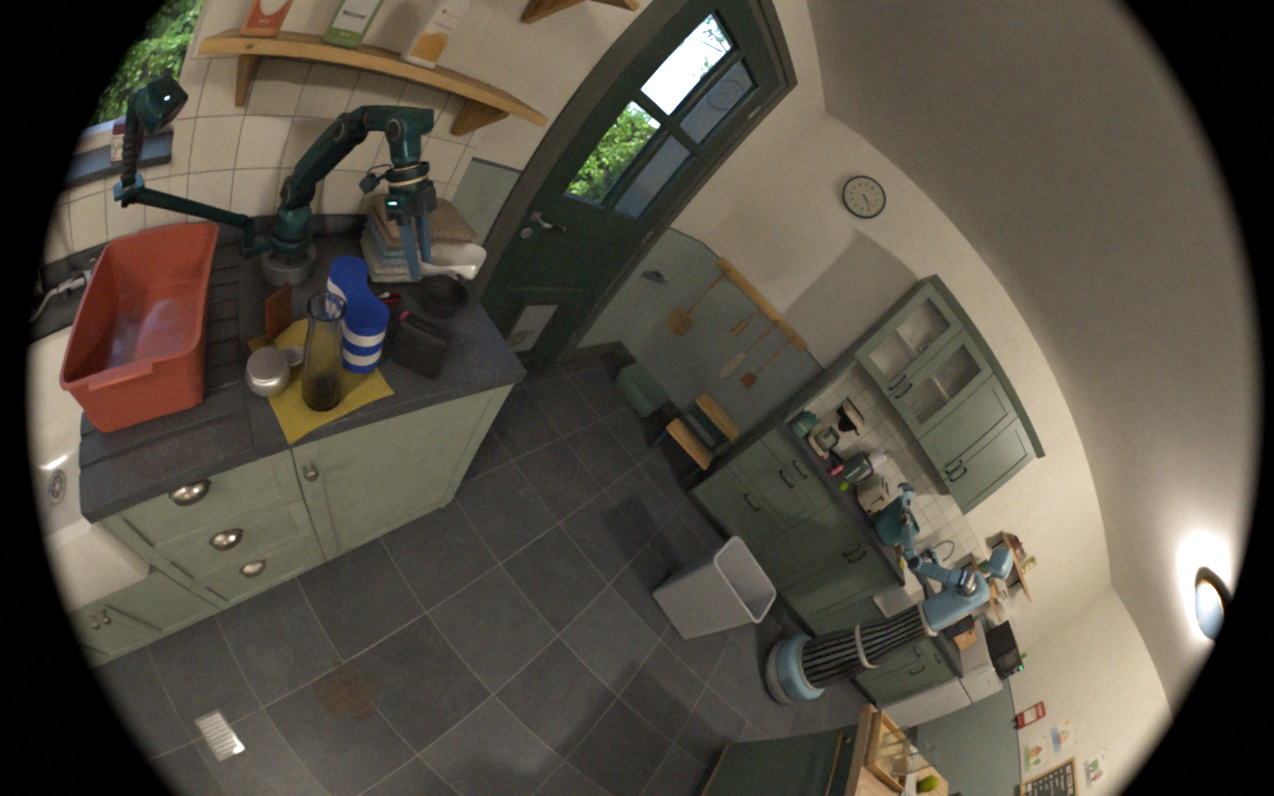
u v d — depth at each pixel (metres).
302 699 0.469
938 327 1.829
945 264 1.715
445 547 1.237
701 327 2.700
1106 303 0.566
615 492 2.072
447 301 0.837
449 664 0.927
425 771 0.567
